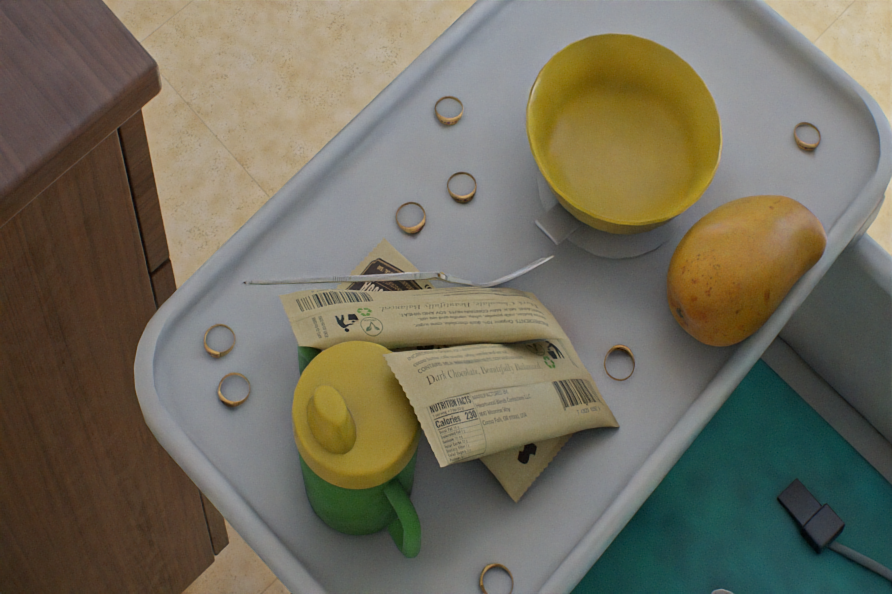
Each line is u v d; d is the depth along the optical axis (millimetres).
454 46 989
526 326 857
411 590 841
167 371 892
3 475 1070
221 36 1927
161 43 1920
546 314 879
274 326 908
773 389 1090
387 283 905
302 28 1936
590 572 1026
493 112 980
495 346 850
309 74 1906
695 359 909
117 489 1227
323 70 1909
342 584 841
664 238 941
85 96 884
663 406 895
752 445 1070
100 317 1044
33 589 1217
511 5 1016
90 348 1059
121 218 989
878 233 1837
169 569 1413
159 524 1333
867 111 979
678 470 1060
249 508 845
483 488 869
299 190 935
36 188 875
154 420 865
